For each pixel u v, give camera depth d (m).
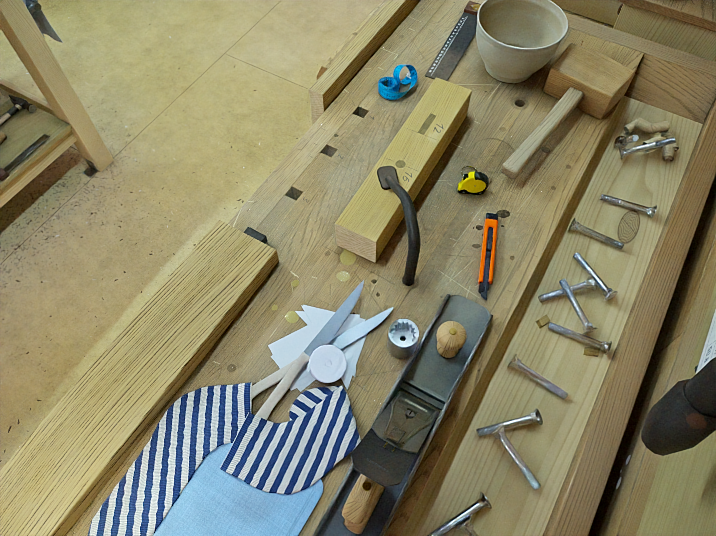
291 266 0.877
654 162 1.027
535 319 0.869
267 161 2.136
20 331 1.786
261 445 0.732
